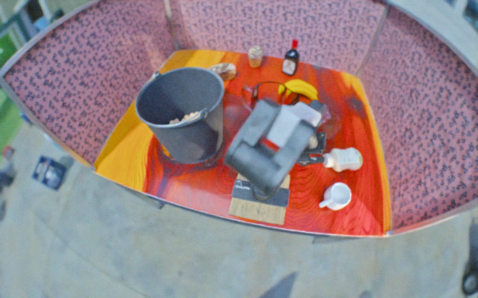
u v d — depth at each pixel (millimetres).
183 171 674
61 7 968
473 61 510
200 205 602
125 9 610
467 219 897
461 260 631
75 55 459
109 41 606
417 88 455
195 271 1102
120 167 684
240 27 986
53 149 1720
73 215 1269
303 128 227
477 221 787
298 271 1077
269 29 954
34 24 1215
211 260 1152
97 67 595
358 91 936
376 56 776
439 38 273
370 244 1113
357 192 601
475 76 151
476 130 173
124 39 694
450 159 277
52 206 1287
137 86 918
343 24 771
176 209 1370
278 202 580
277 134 278
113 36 618
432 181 346
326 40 901
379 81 759
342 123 792
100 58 597
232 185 642
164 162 697
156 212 1351
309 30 883
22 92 279
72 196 1380
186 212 1358
